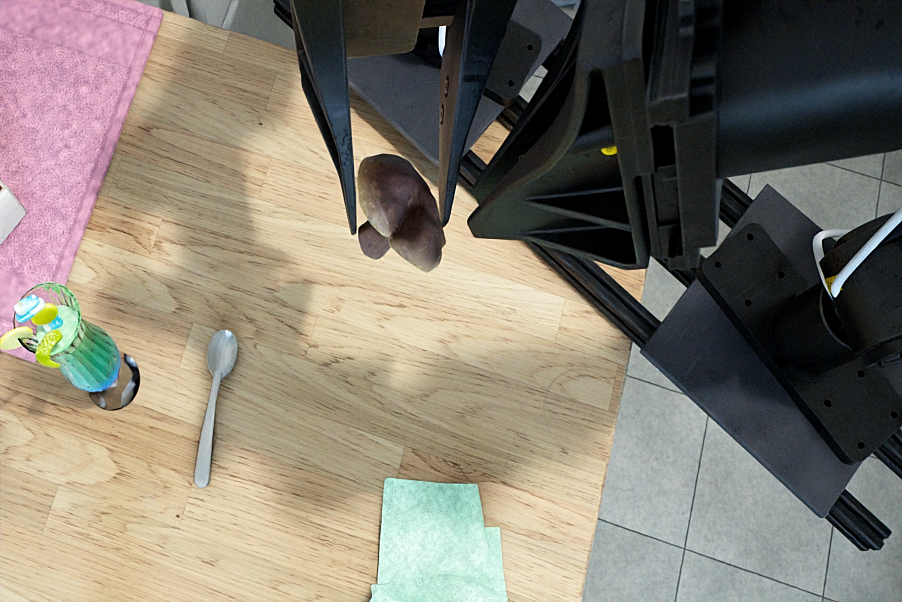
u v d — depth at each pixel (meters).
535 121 0.243
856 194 1.575
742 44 0.172
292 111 0.613
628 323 0.554
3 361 0.574
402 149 0.604
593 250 0.255
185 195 0.599
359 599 0.535
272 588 0.537
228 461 0.556
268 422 0.561
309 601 0.535
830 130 0.173
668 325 0.544
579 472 0.550
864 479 1.456
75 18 0.629
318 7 0.239
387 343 0.572
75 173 0.600
